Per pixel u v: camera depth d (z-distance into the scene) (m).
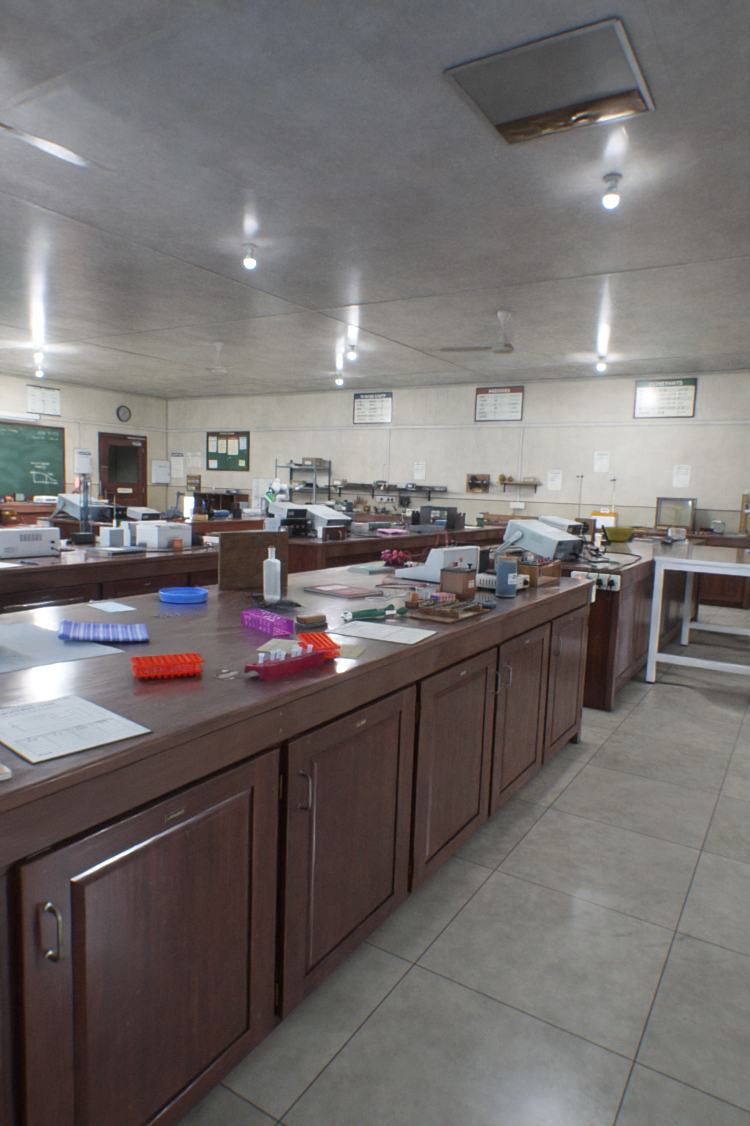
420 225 4.449
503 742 2.762
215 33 2.607
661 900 2.344
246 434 13.528
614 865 2.554
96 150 3.580
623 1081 1.616
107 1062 1.208
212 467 14.089
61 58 2.760
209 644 1.955
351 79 2.872
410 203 4.109
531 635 2.924
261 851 1.518
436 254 4.992
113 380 12.170
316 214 4.328
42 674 1.605
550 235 4.542
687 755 3.665
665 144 3.313
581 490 10.233
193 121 3.255
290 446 13.015
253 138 3.396
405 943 2.077
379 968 1.965
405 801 2.080
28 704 1.385
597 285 5.599
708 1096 1.584
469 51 2.661
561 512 10.416
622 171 3.605
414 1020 1.779
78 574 3.682
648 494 9.746
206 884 1.378
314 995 1.853
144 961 1.259
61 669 1.652
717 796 3.175
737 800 3.141
